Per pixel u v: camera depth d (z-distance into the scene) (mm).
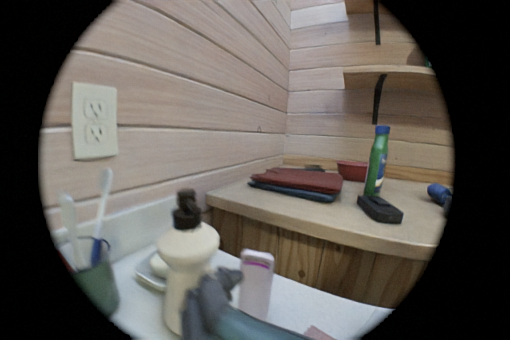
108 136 281
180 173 434
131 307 213
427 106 698
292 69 999
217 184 563
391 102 779
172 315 179
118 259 301
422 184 684
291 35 974
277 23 809
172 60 374
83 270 160
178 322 176
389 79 654
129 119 315
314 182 505
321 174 627
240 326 73
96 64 251
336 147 935
